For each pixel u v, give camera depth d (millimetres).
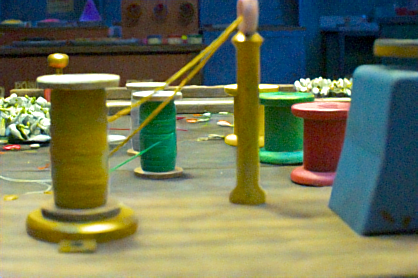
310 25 5957
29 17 5887
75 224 306
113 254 288
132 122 619
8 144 685
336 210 340
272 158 570
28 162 596
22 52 3244
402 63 3569
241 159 367
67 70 3298
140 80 3309
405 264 261
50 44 3257
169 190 491
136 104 345
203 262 276
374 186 300
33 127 683
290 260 274
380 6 5961
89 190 314
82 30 3458
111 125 815
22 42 3250
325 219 332
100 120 315
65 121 311
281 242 299
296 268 265
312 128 493
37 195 393
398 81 295
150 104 528
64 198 315
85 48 3250
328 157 489
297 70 5600
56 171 316
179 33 3650
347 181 335
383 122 301
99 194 316
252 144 365
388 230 299
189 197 385
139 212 355
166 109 528
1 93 3297
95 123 313
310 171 496
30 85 3298
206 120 825
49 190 494
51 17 5891
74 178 312
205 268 269
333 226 319
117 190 493
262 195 367
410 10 3475
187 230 322
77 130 311
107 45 3270
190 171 554
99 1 5662
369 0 5956
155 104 527
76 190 313
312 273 258
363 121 328
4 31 3450
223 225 328
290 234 310
